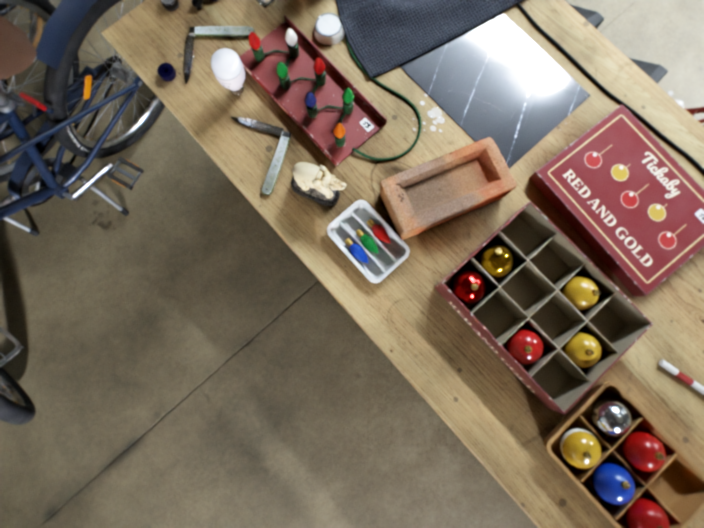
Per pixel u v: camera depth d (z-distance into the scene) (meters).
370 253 0.821
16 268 1.688
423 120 0.870
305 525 1.529
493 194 0.773
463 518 1.532
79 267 1.688
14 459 1.568
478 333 0.783
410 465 1.563
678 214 0.801
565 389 0.768
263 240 1.706
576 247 0.754
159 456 1.569
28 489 1.550
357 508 1.538
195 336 1.642
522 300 0.805
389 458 1.567
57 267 1.688
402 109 0.874
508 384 0.782
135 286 1.675
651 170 0.816
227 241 1.705
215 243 1.704
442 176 0.801
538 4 0.915
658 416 0.772
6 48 0.976
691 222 0.799
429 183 0.799
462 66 0.889
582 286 0.750
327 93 0.876
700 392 0.779
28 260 1.693
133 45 0.899
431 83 0.882
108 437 1.580
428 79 0.884
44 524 1.530
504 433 0.767
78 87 1.413
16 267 1.688
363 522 1.530
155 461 1.566
